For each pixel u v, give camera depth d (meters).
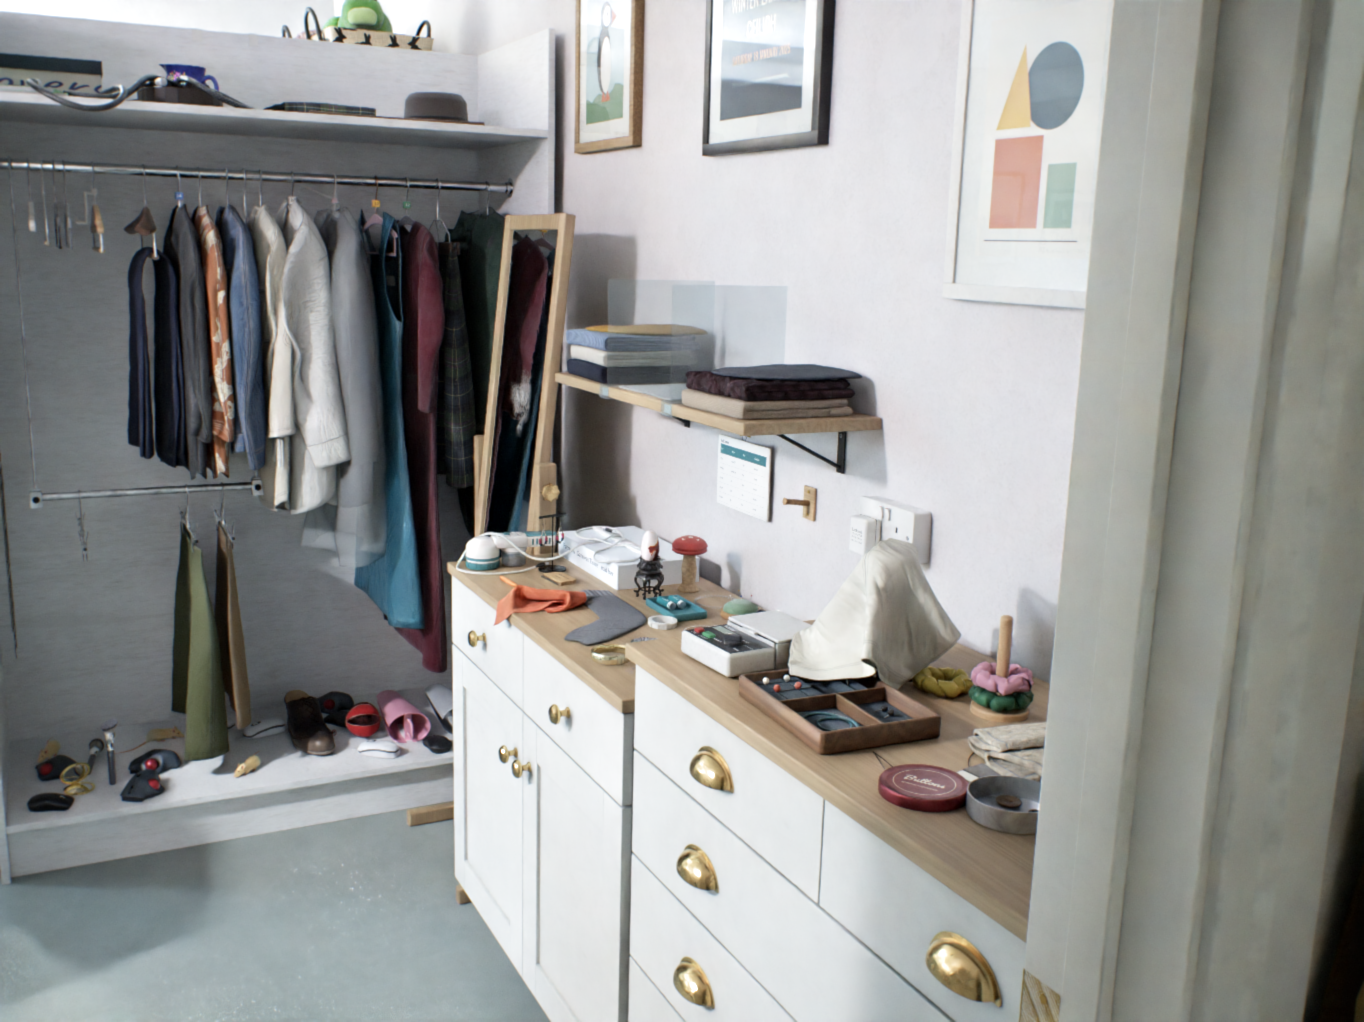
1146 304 0.661
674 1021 1.795
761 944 1.549
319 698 3.675
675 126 2.639
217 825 3.151
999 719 1.559
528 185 3.299
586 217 3.093
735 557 2.534
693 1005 1.735
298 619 3.678
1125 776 0.700
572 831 2.148
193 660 3.102
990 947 1.158
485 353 3.317
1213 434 0.644
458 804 2.744
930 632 1.626
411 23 4.338
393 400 3.198
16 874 2.960
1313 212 0.599
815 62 2.117
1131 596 0.684
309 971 2.611
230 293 2.923
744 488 2.454
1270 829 0.668
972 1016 1.188
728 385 2.008
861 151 2.059
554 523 2.805
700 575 2.677
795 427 1.984
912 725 1.481
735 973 1.616
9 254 3.171
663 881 1.796
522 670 2.300
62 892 2.896
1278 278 0.611
